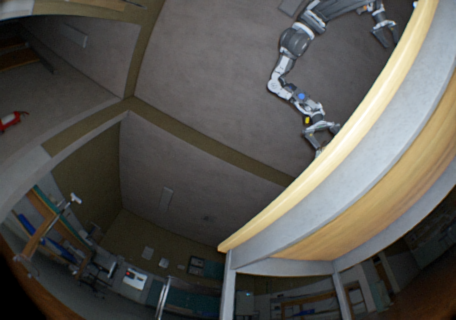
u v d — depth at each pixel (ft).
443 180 1.032
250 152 9.944
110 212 9.991
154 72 7.708
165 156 9.026
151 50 7.136
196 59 7.456
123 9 3.850
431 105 0.444
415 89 0.557
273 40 6.995
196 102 8.518
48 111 3.323
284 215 1.159
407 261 7.085
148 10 5.345
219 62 7.538
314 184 1.017
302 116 8.768
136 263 9.059
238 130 9.254
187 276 10.735
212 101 8.483
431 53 0.464
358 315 3.310
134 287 6.322
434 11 0.403
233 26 6.718
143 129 8.194
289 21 6.523
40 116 2.874
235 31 6.832
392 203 1.233
